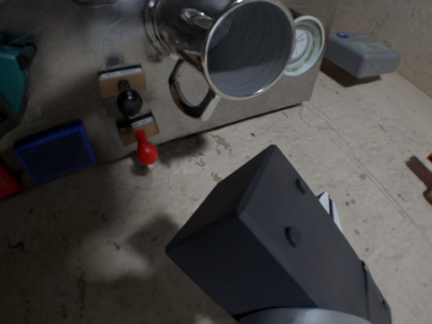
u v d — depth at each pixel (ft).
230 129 1.316
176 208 0.980
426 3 1.420
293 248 0.190
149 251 0.850
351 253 0.287
